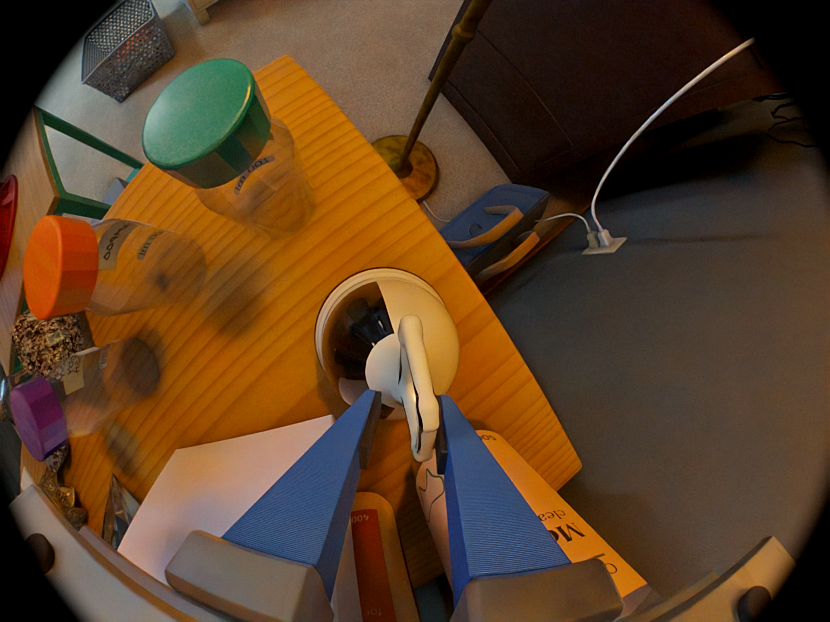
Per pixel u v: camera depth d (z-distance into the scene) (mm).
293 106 138
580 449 267
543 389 390
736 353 184
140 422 145
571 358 399
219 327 152
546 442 213
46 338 69
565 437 218
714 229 332
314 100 140
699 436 170
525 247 587
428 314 116
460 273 177
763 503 77
